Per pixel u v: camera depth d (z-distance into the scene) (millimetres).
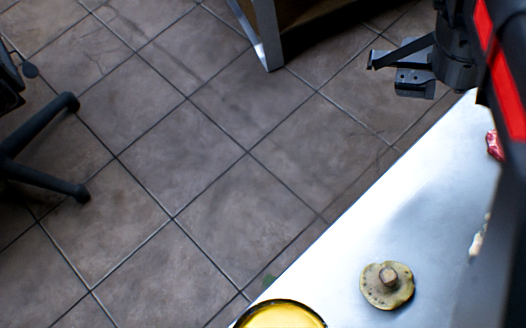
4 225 1565
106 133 1671
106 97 1743
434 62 449
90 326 1376
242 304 1342
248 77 1690
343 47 1692
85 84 1786
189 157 1580
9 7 2039
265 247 1406
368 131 1526
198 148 1591
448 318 542
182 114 1662
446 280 561
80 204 1559
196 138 1609
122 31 1880
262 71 1695
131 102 1717
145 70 1774
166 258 1434
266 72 1690
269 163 1528
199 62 1755
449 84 455
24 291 1452
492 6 227
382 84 1600
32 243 1521
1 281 1477
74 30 1921
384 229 598
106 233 1499
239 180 1514
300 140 1547
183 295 1377
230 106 1647
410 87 487
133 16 1908
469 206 596
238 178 1518
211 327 1326
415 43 433
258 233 1428
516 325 135
